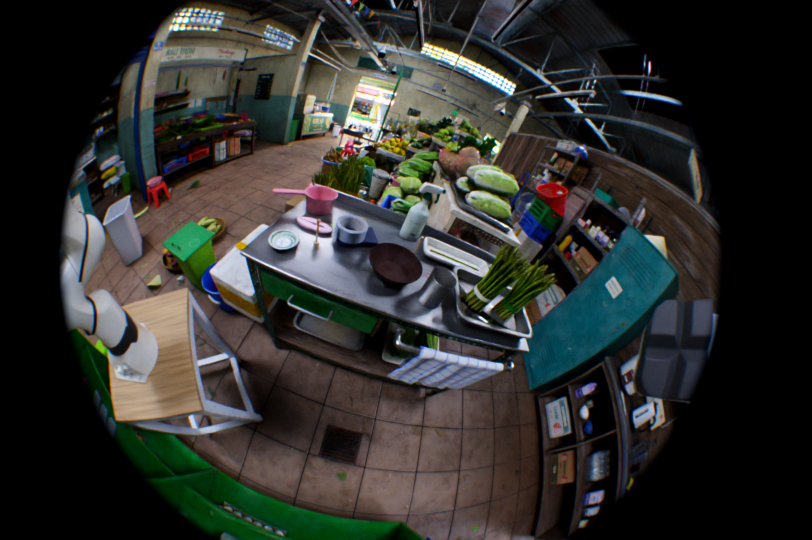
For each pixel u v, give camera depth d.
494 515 0.368
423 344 1.033
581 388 0.817
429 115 6.177
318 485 0.479
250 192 1.980
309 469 0.536
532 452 0.767
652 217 0.613
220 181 1.941
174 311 0.324
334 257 0.594
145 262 0.773
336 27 3.169
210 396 0.576
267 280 0.541
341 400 0.889
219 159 2.209
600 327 0.827
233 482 0.264
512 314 0.605
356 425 0.805
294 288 0.535
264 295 0.759
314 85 5.710
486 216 0.862
